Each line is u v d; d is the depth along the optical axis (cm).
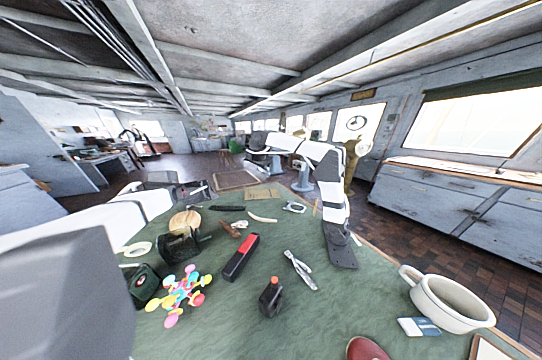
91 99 260.8
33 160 171.5
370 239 119.3
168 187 25.0
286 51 117.5
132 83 194.4
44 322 5.1
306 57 127.4
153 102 313.6
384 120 193.2
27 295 5.4
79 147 297.0
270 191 80.5
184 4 73.3
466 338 23.8
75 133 296.9
